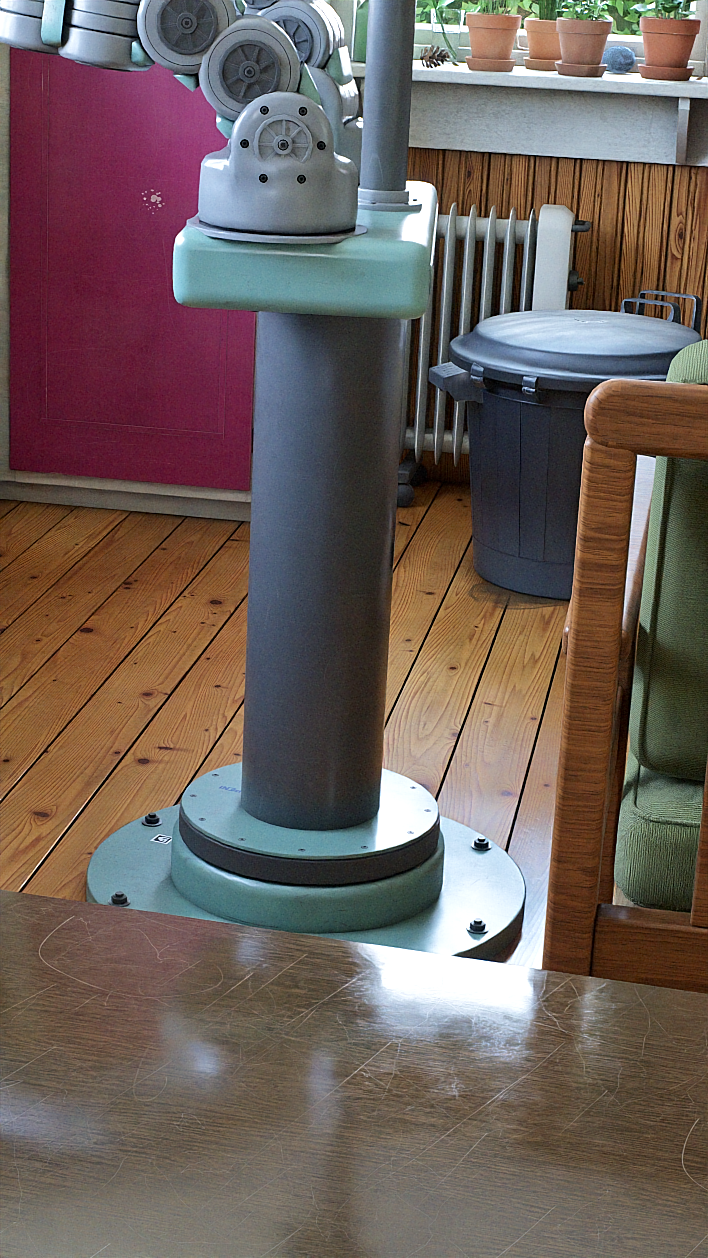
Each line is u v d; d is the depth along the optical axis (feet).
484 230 14.542
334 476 8.157
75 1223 4.091
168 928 5.292
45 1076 4.597
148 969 5.083
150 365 14.086
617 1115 4.558
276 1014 4.905
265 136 7.122
